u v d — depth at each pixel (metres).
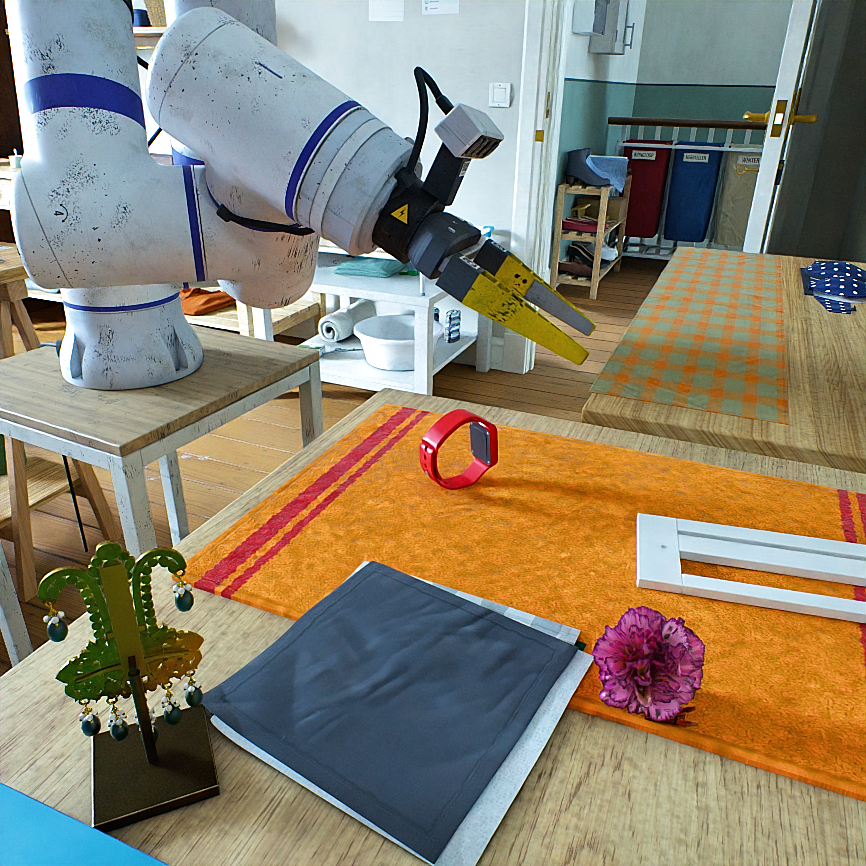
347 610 0.505
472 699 0.438
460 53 2.682
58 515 2.017
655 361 1.006
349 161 0.504
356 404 2.757
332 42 2.853
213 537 0.598
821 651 0.483
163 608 0.517
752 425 0.820
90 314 0.979
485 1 2.578
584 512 0.636
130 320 0.990
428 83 0.500
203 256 0.614
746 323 1.181
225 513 0.632
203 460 2.326
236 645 0.484
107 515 1.864
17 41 0.580
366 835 0.363
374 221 0.525
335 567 0.557
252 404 1.054
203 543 0.590
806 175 2.392
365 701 0.436
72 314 0.992
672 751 0.412
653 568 0.549
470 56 2.672
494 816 0.370
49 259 0.577
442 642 0.478
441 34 2.681
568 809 0.378
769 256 1.672
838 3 2.183
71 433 0.889
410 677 0.453
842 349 1.071
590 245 4.637
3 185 3.012
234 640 0.488
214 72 0.504
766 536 0.591
